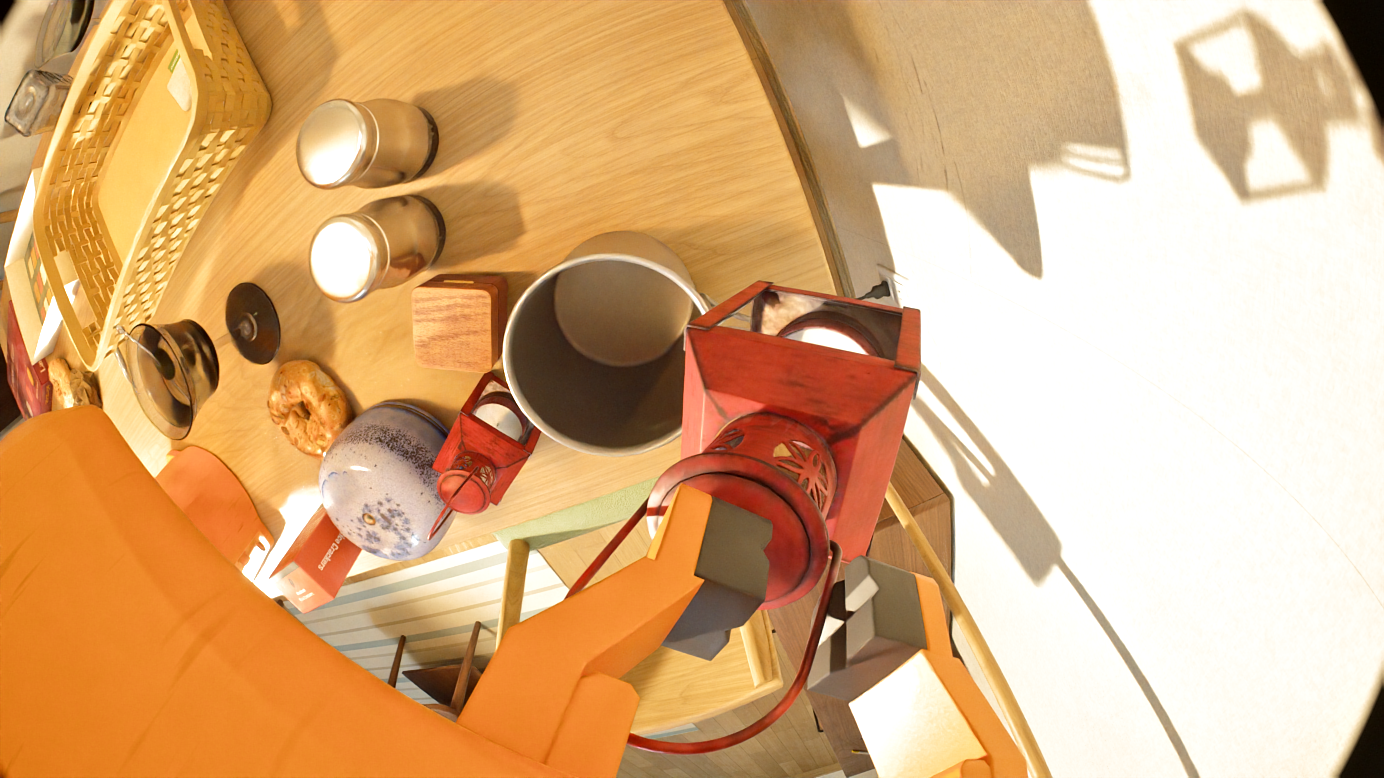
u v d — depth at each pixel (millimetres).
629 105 262
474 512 275
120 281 182
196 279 282
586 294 316
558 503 395
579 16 232
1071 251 290
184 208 212
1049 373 387
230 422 349
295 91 228
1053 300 342
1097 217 242
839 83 567
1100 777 312
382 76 236
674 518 62
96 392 308
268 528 412
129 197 227
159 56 167
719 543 61
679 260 290
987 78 285
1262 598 116
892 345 147
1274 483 115
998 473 576
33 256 202
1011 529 570
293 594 295
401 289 307
